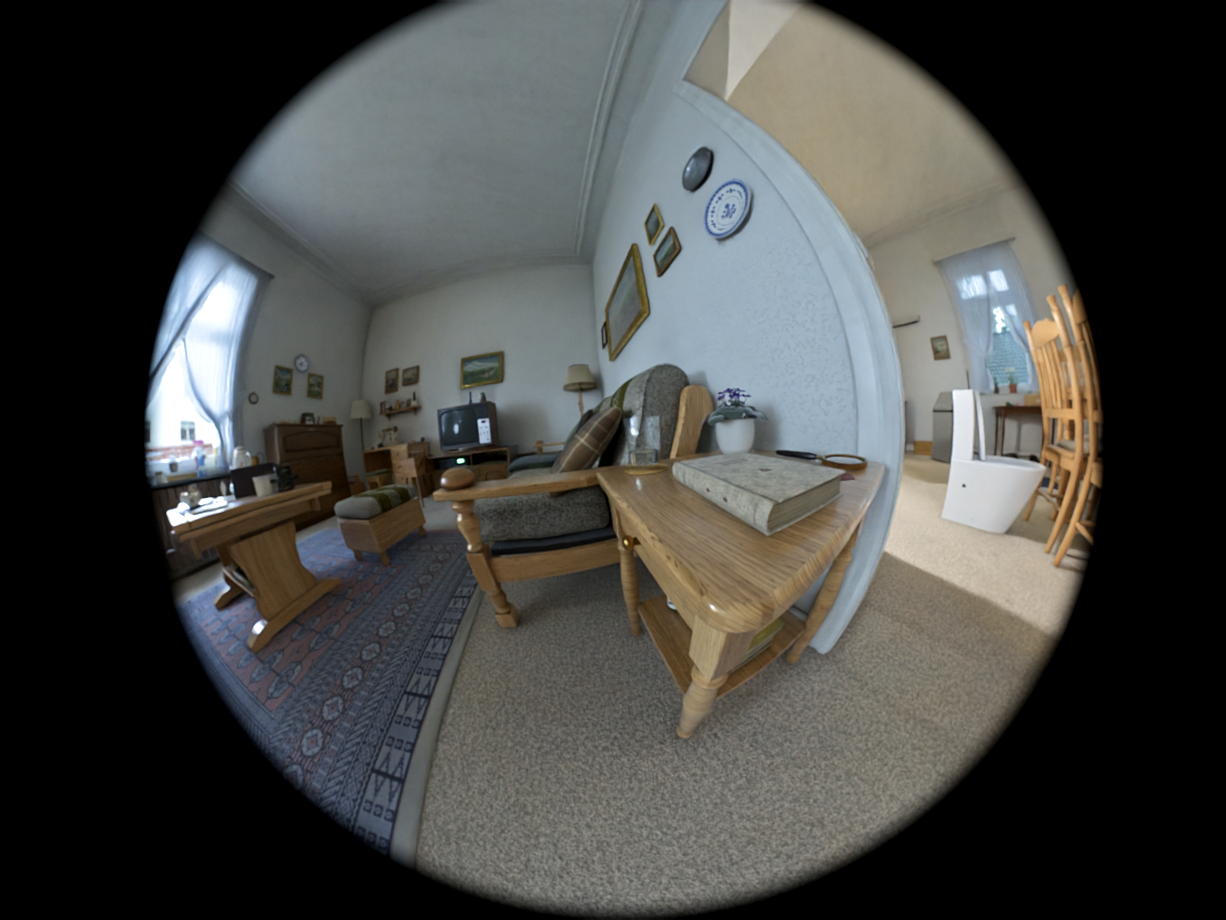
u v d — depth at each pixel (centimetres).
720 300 56.5
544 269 246.2
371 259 79.0
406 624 31.3
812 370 33.5
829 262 19.4
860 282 15.6
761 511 12.9
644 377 66.3
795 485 14.2
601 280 216.6
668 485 29.5
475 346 229.4
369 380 169.3
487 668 28.9
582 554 57.0
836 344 26.1
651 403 66.1
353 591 29.7
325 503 75.9
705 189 38.9
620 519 41.7
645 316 112.3
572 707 22.7
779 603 6.8
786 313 35.7
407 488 90.3
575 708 22.5
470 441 197.2
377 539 55.0
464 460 198.1
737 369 57.7
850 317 20.4
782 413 44.3
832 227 14.6
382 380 179.8
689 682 21.0
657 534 16.2
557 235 185.7
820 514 12.6
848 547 20.1
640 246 101.3
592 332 276.3
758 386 50.9
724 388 65.3
